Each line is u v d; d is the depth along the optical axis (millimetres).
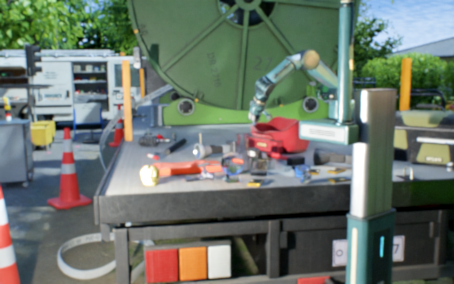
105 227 1916
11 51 11792
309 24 4561
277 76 1929
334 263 2123
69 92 11852
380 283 1870
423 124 2418
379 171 1804
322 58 4633
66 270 3318
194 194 1876
